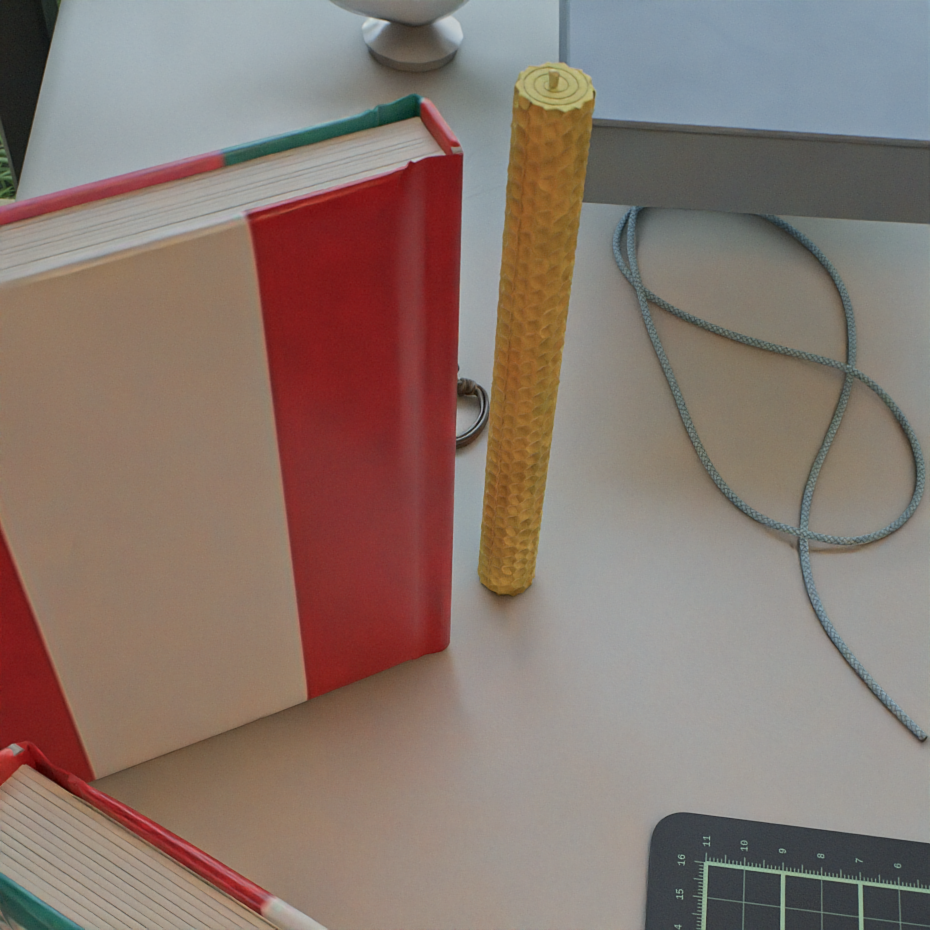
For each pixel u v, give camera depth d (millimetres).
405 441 430
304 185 354
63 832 260
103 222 344
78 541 398
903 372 623
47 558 398
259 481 412
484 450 585
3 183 1726
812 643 546
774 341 628
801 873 493
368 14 687
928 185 543
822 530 575
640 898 487
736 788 512
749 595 556
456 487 574
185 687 473
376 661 514
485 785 505
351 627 490
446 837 494
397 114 368
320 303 371
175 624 445
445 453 445
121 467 384
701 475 586
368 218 358
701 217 666
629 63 540
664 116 525
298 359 383
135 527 404
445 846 492
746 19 558
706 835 498
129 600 427
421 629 517
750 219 668
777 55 548
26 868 256
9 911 255
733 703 530
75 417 364
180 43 706
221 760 504
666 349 621
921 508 584
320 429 407
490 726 518
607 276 642
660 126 523
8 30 745
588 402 602
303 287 364
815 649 545
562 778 509
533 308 434
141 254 337
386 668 523
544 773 510
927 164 535
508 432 479
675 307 630
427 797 501
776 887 489
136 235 343
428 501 462
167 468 392
